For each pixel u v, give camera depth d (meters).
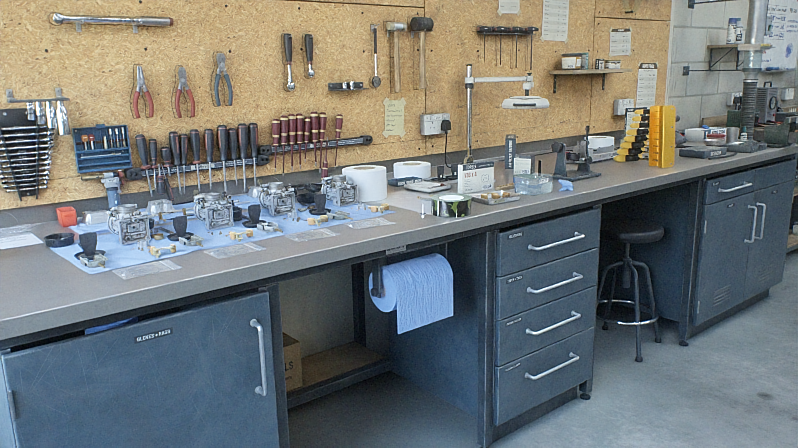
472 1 2.964
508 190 2.380
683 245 3.111
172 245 1.626
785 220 3.620
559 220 2.307
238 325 1.568
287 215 2.007
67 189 2.023
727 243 3.200
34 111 1.928
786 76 5.332
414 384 2.827
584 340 2.535
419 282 1.938
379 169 2.238
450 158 3.059
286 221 1.955
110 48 2.035
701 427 2.446
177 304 1.485
